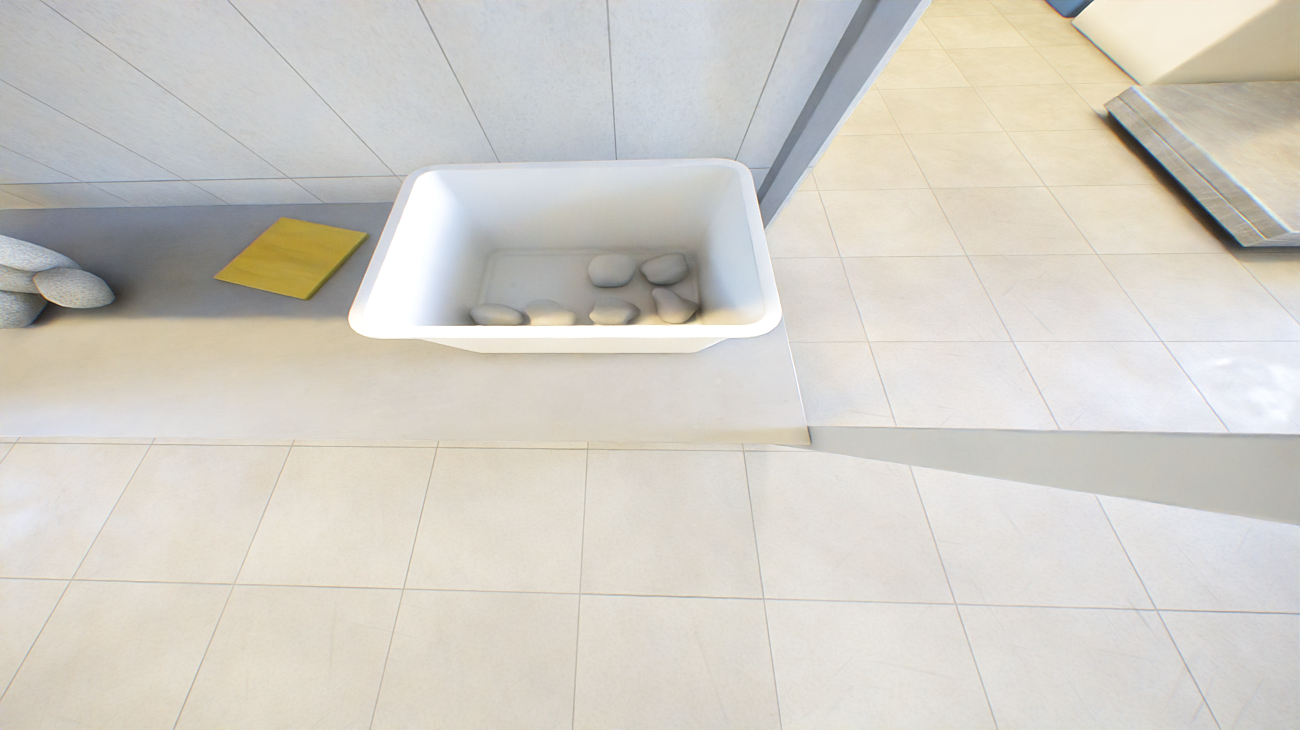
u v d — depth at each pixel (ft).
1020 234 2.429
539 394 1.322
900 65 3.378
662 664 1.492
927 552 1.634
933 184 2.669
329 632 1.584
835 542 1.665
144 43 1.147
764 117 1.407
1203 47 2.750
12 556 1.769
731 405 1.276
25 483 1.928
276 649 1.564
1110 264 2.294
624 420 1.266
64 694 1.522
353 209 1.798
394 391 1.349
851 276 2.327
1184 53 2.844
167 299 1.586
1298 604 1.502
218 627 1.607
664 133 1.488
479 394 1.330
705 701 1.436
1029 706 1.394
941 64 3.360
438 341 1.097
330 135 1.512
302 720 1.456
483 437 1.258
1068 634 1.486
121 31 1.112
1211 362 1.981
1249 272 2.229
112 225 1.812
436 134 1.503
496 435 1.259
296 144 1.563
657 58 1.182
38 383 1.421
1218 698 1.385
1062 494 1.718
